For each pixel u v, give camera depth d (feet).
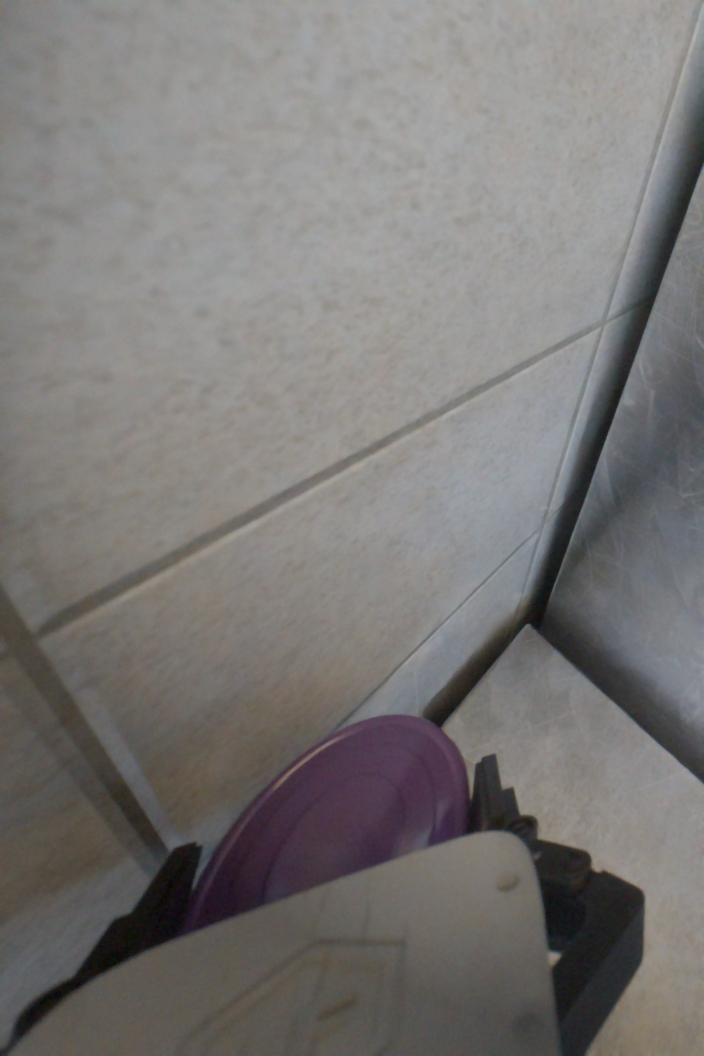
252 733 0.571
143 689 0.409
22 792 0.362
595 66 0.515
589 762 1.053
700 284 0.761
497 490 0.834
